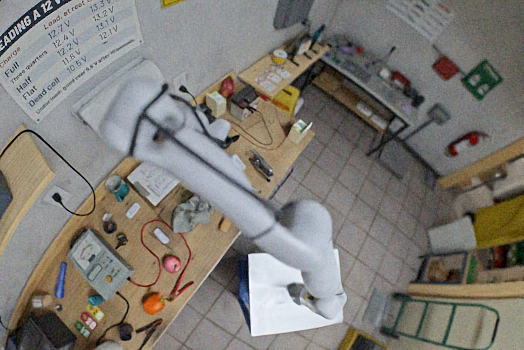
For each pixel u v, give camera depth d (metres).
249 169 1.027
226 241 0.892
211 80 1.041
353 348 1.528
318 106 2.503
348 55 1.831
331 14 1.768
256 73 1.262
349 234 2.020
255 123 1.126
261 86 1.230
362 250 1.995
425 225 2.295
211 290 1.590
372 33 1.749
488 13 0.848
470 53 1.261
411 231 2.212
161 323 0.704
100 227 0.780
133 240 0.801
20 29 0.170
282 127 1.153
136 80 0.202
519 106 1.195
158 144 0.260
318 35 1.352
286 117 1.187
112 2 0.342
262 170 0.988
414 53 1.647
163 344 1.352
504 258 2.361
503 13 0.724
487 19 0.899
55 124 0.437
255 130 1.110
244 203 0.265
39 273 0.596
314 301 0.605
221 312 1.547
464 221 1.945
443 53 1.451
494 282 1.218
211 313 1.527
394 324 1.581
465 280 1.403
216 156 0.256
